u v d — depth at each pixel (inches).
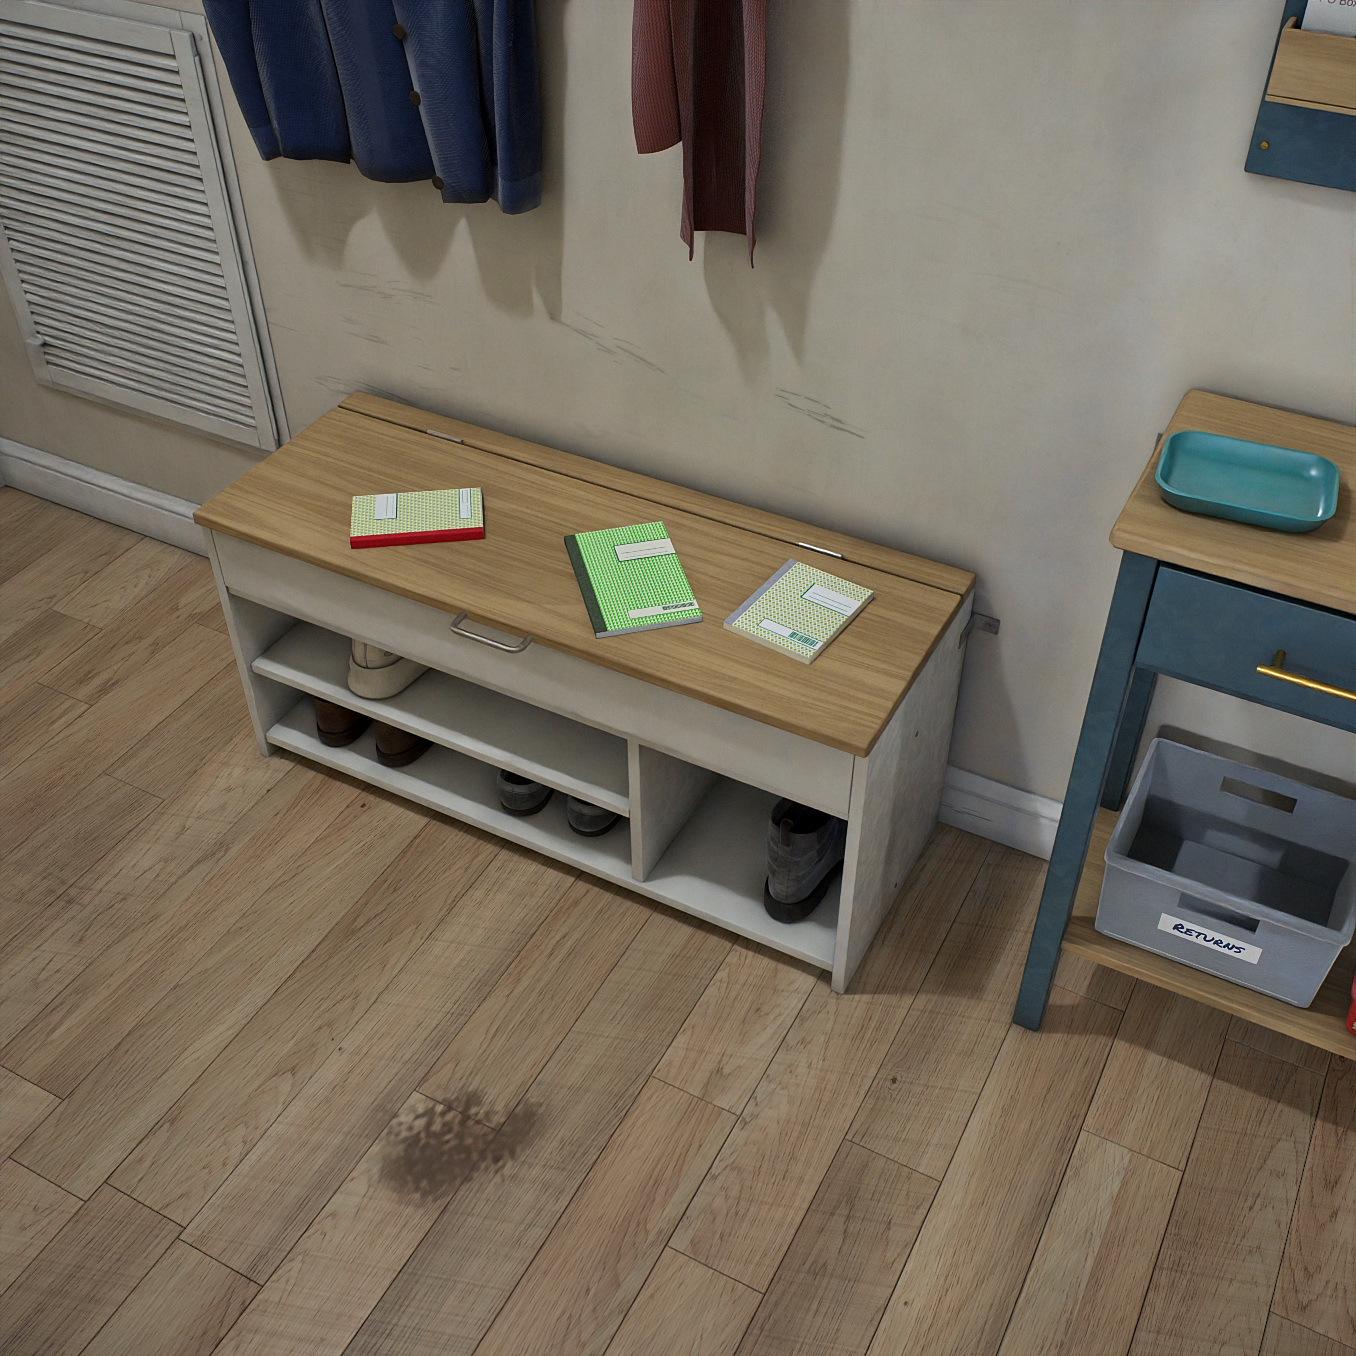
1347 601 54.28
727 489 82.07
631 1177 71.47
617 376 81.03
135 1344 65.45
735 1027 77.92
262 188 85.22
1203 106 58.82
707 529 79.53
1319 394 63.41
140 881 85.48
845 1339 65.59
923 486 75.80
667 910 83.83
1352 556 55.88
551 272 78.97
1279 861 75.74
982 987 79.82
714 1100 74.64
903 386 72.87
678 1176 71.50
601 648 72.15
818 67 65.35
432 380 87.85
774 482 80.22
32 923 83.18
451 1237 69.20
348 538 78.95
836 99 65.82
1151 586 58.45
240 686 98.11
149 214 90.30
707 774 86.80
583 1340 65.57
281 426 96.61
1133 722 75.49
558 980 80.20
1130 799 72.02
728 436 79.85
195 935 82.53
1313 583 54.74
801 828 82.11
